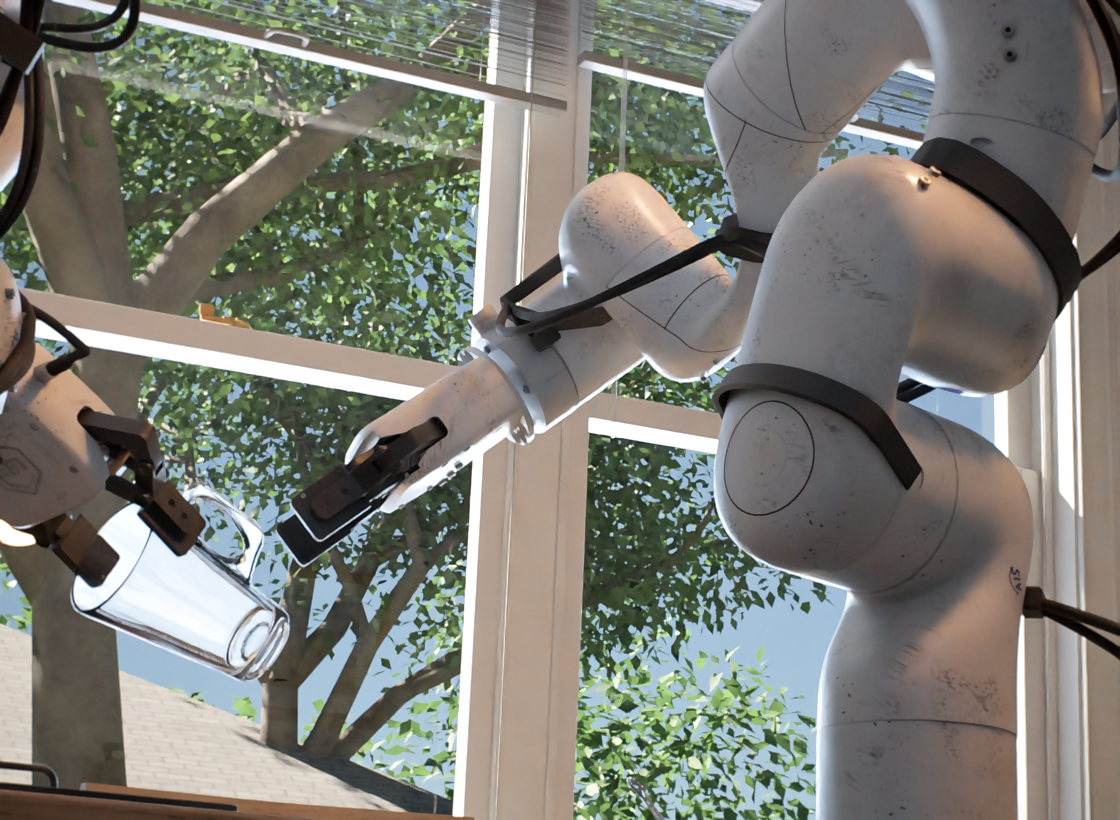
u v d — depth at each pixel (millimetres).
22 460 1349
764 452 1042
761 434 1046
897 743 1045
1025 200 1087
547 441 2925
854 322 1029
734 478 1054
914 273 1027
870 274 1030
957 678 1053
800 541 1030
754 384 1045
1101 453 3224
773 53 1303
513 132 3068
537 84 3052
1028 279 1084
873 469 1023
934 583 1082
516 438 1512
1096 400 3245
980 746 1048
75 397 1344
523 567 2867
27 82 1234
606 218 1430
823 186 1064
